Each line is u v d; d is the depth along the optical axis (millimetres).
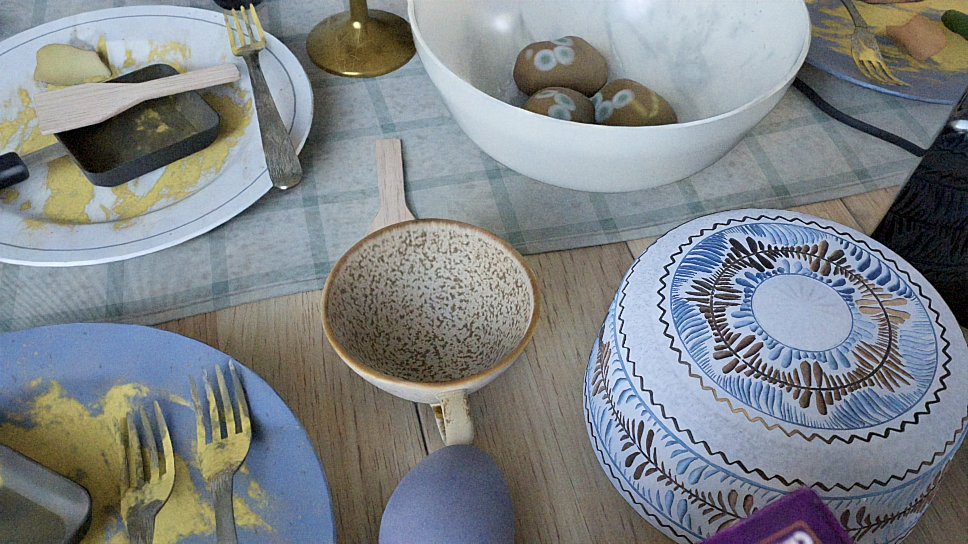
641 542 422
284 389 474
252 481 403
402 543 366
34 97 573
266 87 579
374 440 455
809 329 399
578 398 473
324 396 471
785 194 576
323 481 393
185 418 425
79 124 559
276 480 401
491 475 391
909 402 384
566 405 470
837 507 372
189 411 427
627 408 411
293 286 518
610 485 441
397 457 449
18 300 507
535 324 433
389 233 474
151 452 414
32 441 420
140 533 370
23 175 537
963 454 455
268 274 524
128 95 579
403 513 372
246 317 505
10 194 552
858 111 633
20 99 611
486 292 483
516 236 547
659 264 435
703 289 420
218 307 507
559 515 430
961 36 682
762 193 576
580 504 434
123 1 707
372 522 426
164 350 441
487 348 478
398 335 489
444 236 481
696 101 600
